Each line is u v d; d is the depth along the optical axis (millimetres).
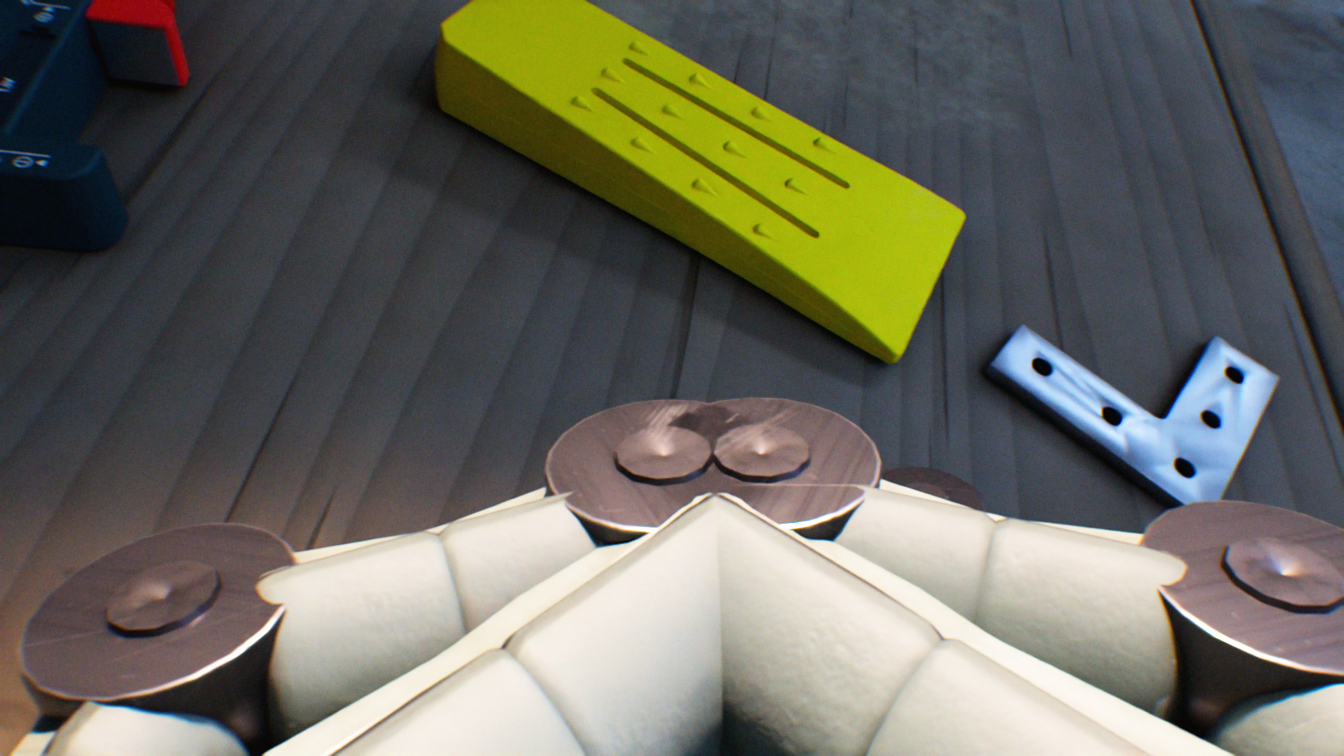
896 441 215
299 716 56
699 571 59
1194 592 56
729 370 218
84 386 186
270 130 236
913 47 313
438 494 186
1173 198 291
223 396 190
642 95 242
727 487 66
